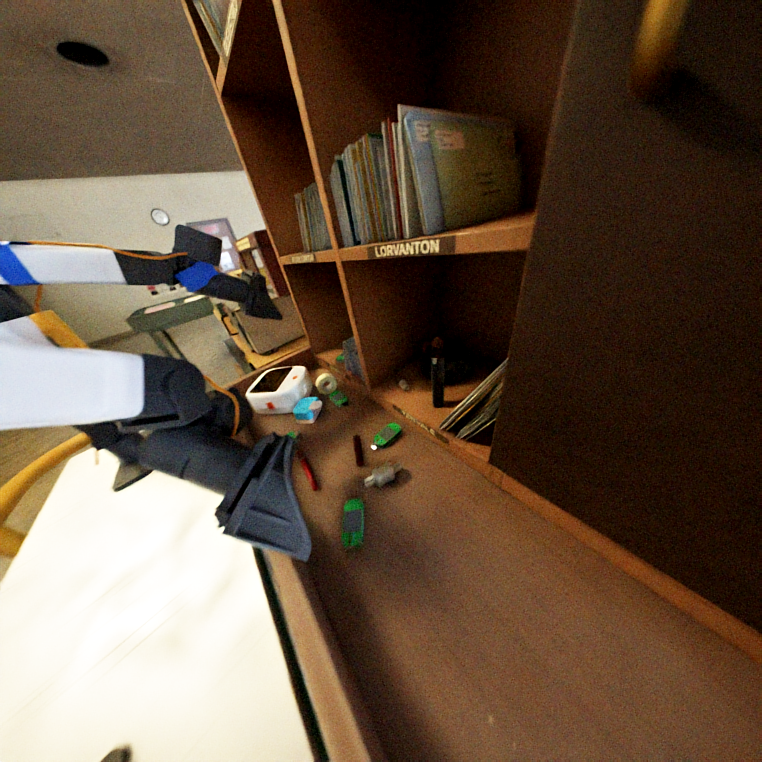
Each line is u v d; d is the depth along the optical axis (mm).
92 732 215
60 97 2536
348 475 388
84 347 1234
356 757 147
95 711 225
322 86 274
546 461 217
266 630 251
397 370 556
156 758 197
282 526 223
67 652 266
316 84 270
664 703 174
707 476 135
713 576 156
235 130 444
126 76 2458
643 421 146
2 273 328
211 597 285
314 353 725
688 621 203
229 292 473
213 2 329
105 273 372
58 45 2040
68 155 3618
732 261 97
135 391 188
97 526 400
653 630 202
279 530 221
